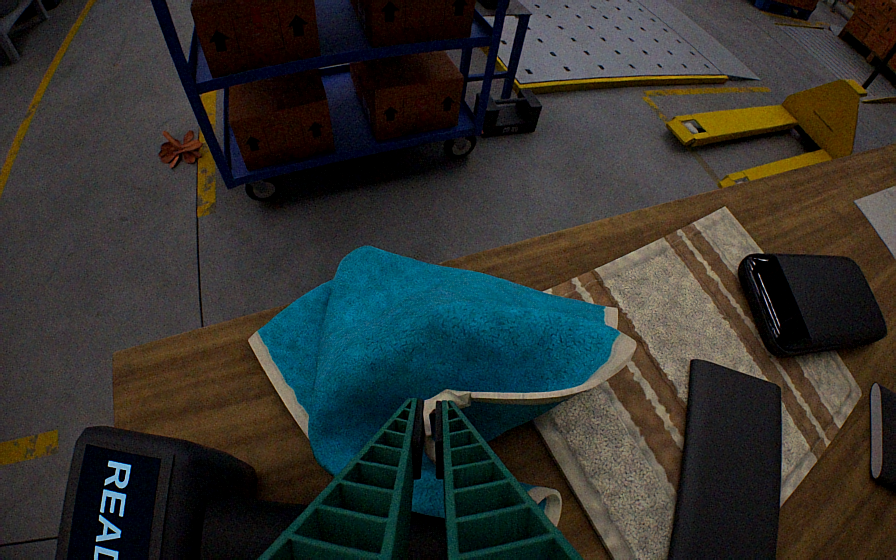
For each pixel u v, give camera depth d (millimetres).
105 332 1014
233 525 108
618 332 137
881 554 171
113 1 2130
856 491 196
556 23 2156
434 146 1539
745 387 217
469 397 125
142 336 1029
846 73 2916
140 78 1646
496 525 62
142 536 91
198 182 1339
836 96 1691
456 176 1468
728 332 247
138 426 181
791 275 258
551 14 2218
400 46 987
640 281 261
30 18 2050
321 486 182
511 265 261
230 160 1203
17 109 1491
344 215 1327
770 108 1976
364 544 61
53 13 2071
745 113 1879
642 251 274
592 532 182
